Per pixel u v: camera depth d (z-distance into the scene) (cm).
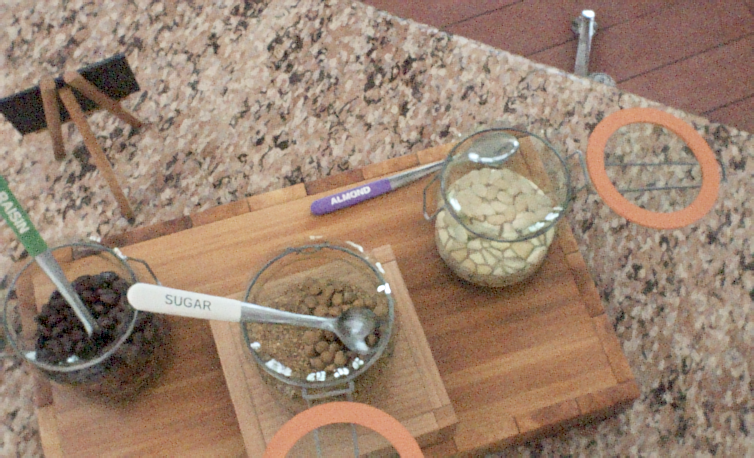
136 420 62.6
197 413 62.7
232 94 78.8
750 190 74.5
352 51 80.3
